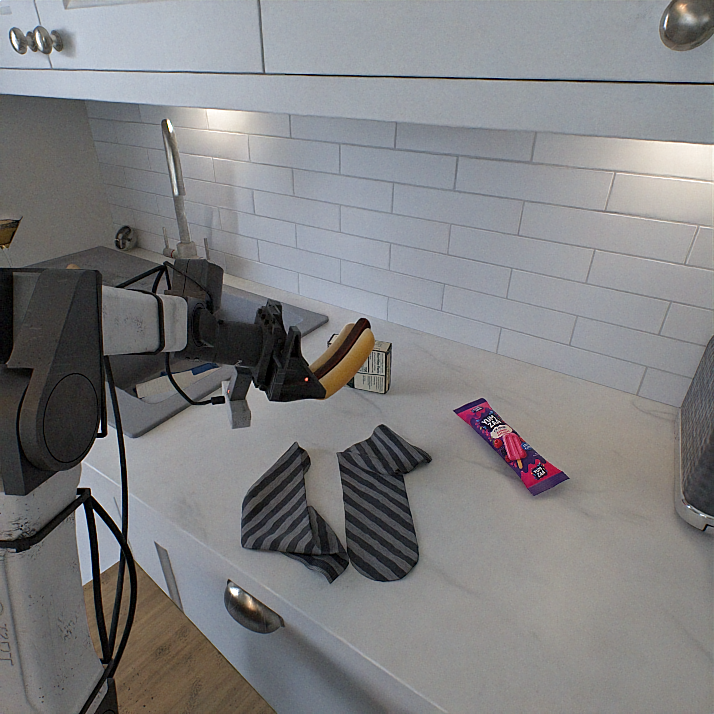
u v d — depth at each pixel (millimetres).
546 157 792
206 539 594
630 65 421
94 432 319
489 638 495
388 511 630
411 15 502
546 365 943
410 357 978
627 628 506
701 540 602
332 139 998
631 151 726
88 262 1417
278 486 666
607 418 813
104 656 373
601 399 860
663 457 732
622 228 774
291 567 563
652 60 411
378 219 1016
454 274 971
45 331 284
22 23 863
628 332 834
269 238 1213
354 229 1060
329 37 560
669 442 762
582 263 829
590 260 820
